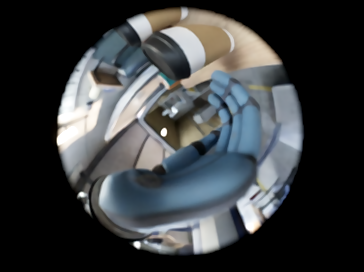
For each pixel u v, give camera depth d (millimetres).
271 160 468
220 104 64
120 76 319
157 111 3278
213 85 55
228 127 58
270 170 472
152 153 2820
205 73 145
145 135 3174
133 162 1709
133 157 1833
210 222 65
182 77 54
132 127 2620
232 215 119
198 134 2651
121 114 533
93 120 318
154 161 2592
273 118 327
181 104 5038
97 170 562
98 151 730
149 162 2323
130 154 1794
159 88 937
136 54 144
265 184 580
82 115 145
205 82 1543
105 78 162
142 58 178
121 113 529
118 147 1502
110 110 570
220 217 85
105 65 110
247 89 567
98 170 586
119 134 1784
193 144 65
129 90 436
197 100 3567
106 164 866
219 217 84
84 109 147
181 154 54
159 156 3102
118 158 1305
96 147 595
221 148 53
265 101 365
